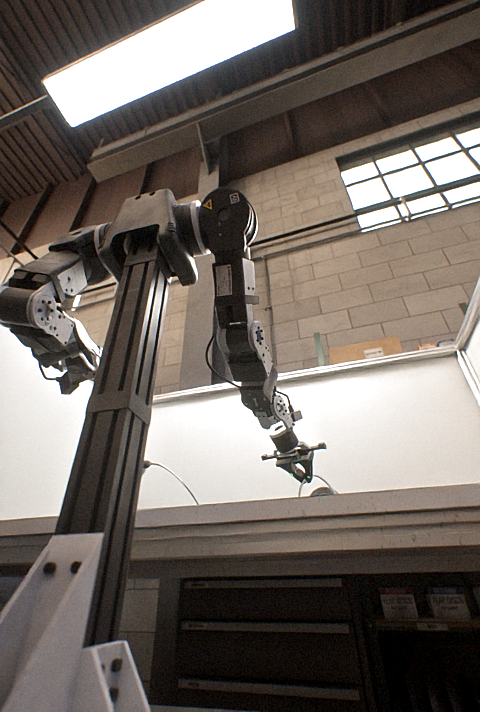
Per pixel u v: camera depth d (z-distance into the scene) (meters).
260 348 0.648
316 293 2.871
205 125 3.946
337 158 3.889
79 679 0.281
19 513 1.139
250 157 4.822
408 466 1.283
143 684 1.792
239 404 1.655
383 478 1.287
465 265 2.549
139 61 1.566
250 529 0.534
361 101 4.668
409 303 2.527
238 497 1.415
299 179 3.877
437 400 1.381
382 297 2.633
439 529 0.469
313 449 0.762
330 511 0.505
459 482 1.206
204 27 1.473
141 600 2.016
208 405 1.707
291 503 0.527
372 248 2.943
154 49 1.531
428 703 1.240
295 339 2.683
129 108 5.682
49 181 6.718
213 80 5.227
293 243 3.312
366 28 4.925
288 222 3.515
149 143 4.099
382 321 2.518
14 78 5.172
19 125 5.911
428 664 1.500
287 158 4.482
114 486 0.372
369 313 2.592
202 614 1.302
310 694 1.065
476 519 0.455
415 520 0.475
